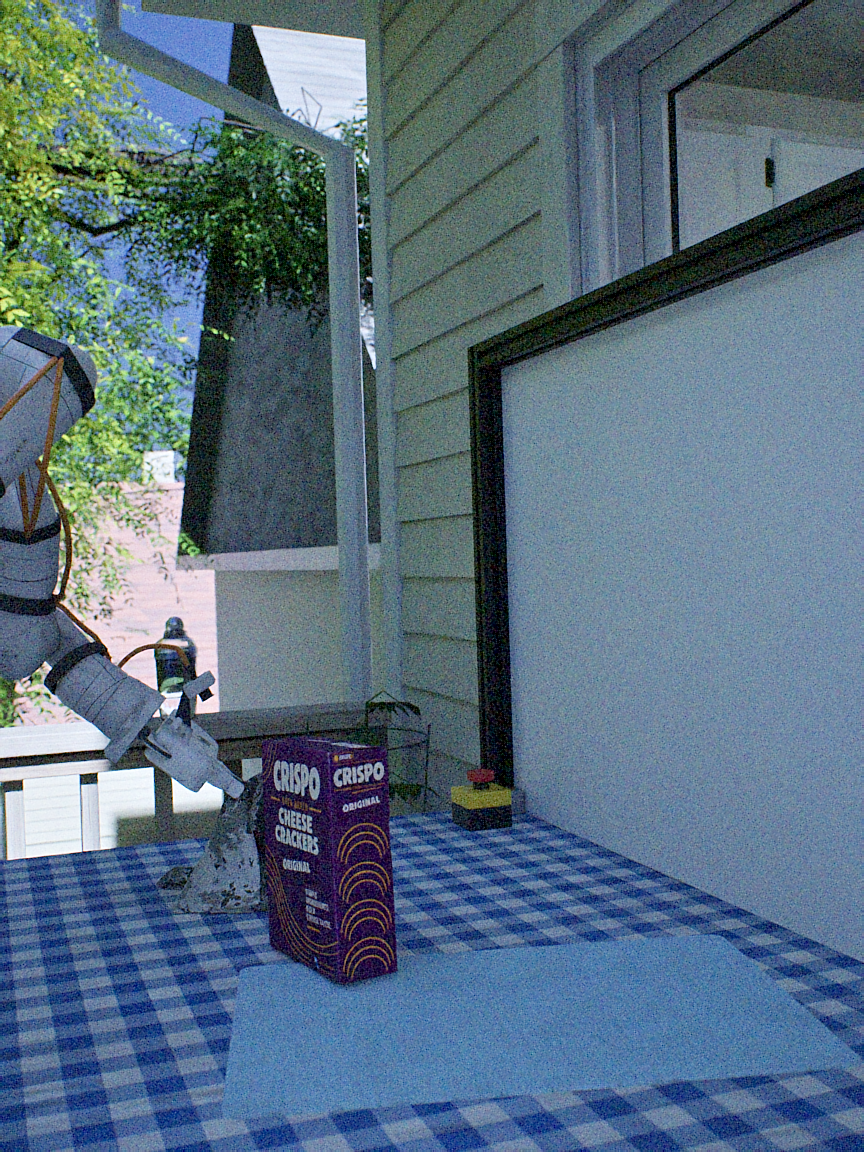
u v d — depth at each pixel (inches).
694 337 53.74
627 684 60.40
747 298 49.99
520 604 72.00
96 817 90.84
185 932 51.05
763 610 49.71
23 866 63.29
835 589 45.49
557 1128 32.63
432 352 92.65
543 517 68.67
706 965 44.64
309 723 94.66
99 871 61.74
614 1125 32.69
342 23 116.64
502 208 79.53
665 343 56.00
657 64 67.45
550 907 52.95
